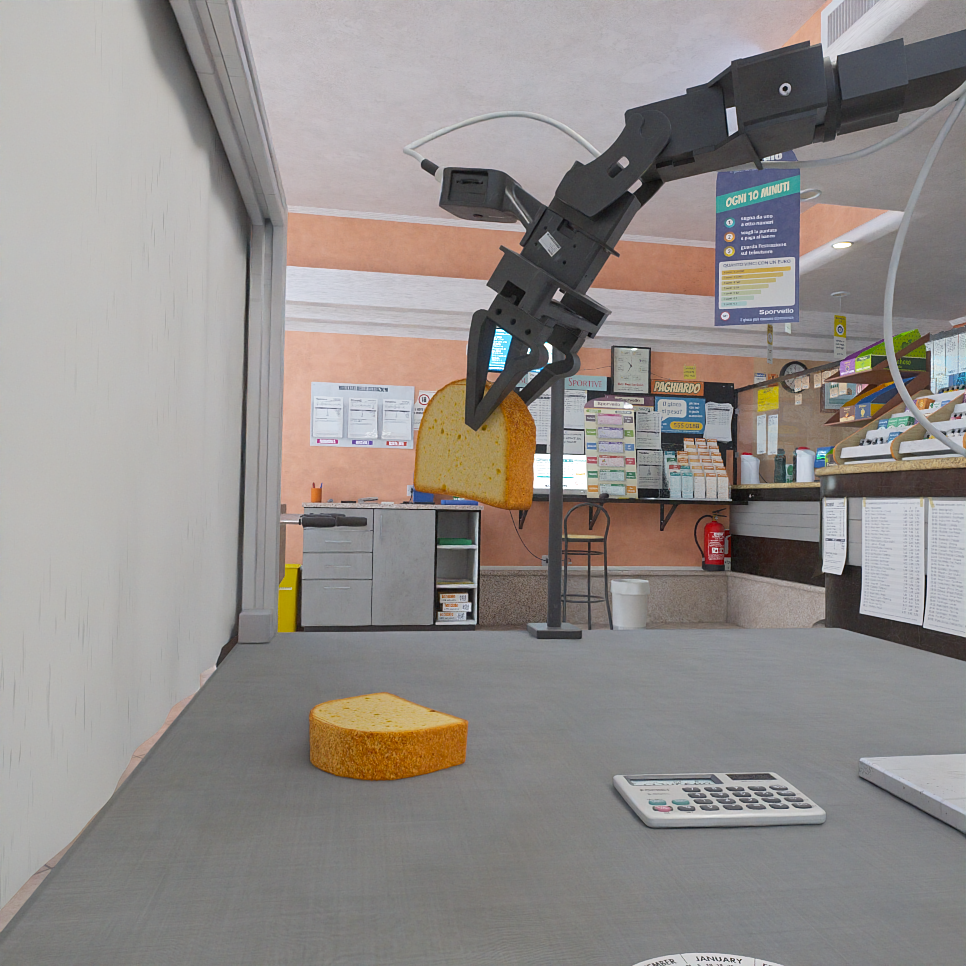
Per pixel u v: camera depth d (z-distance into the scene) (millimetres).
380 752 484
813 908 339
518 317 492
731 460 6298
